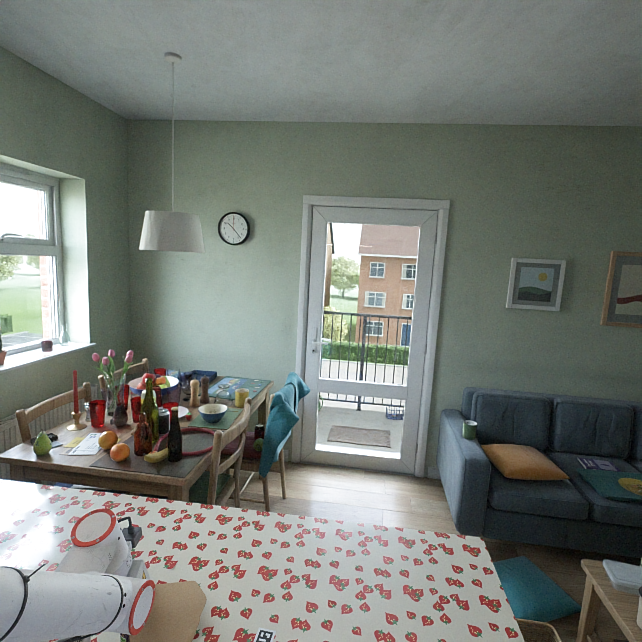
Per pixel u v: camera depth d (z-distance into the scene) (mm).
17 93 2182
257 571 1220
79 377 2803
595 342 2898
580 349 2917
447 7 1567
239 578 1190
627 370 2895
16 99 2179
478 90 2277
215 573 1203
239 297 3191
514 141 2788
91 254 2834
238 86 2400
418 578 1227
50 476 1732
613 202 2761
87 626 577
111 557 785
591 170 2752
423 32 1743
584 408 2683
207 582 1169
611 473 2450
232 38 1875
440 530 2553
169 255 3218
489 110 2553
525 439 2720
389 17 1651
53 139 2440
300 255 3084
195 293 3233
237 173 3061
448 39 1786
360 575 1226
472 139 2821
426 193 2908
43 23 1836
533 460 2363
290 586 1171
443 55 1923
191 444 1905
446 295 2986
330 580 1201
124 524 1396
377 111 2672
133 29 1845
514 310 2939
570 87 2179
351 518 2623
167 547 1299
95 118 2777
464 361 3034
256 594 1136
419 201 2906
